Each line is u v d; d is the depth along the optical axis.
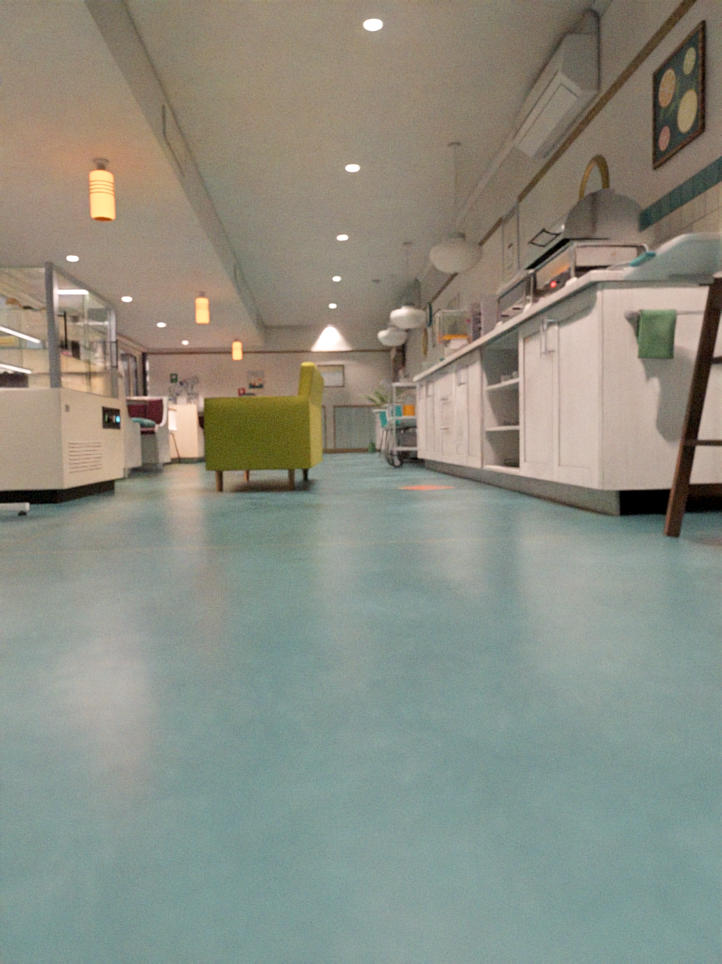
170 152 5.209
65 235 6.868
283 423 4.391
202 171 6.495
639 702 0.858
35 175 5.321
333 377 15.544
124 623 1.284
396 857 0.552
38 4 3.255
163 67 4.678
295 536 2.386
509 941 0.458
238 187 6.925
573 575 1.634
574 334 2.983
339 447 15.639
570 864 0.538
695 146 3.146
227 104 5.211
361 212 7.771
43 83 3.968
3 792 0.668
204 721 0.827
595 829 0.585
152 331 12.929
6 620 1.324
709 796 0.634
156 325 12.273
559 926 0.471
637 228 3.181
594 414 2.771
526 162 5.575
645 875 0.523
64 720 0.839
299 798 0.645
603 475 2.749
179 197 5.866
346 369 15.566
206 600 1.455
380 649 1.094
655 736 0.761
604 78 4.085
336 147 6.021
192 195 6.155
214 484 5.334
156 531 2.597
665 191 3.420
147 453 7.898
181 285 9.171
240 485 5.151
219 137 5.775
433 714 0.834
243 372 15.426
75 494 4.173
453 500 3.599
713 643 1.089
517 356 4.651
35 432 3.816
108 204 5.033
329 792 0.655
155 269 8.293
